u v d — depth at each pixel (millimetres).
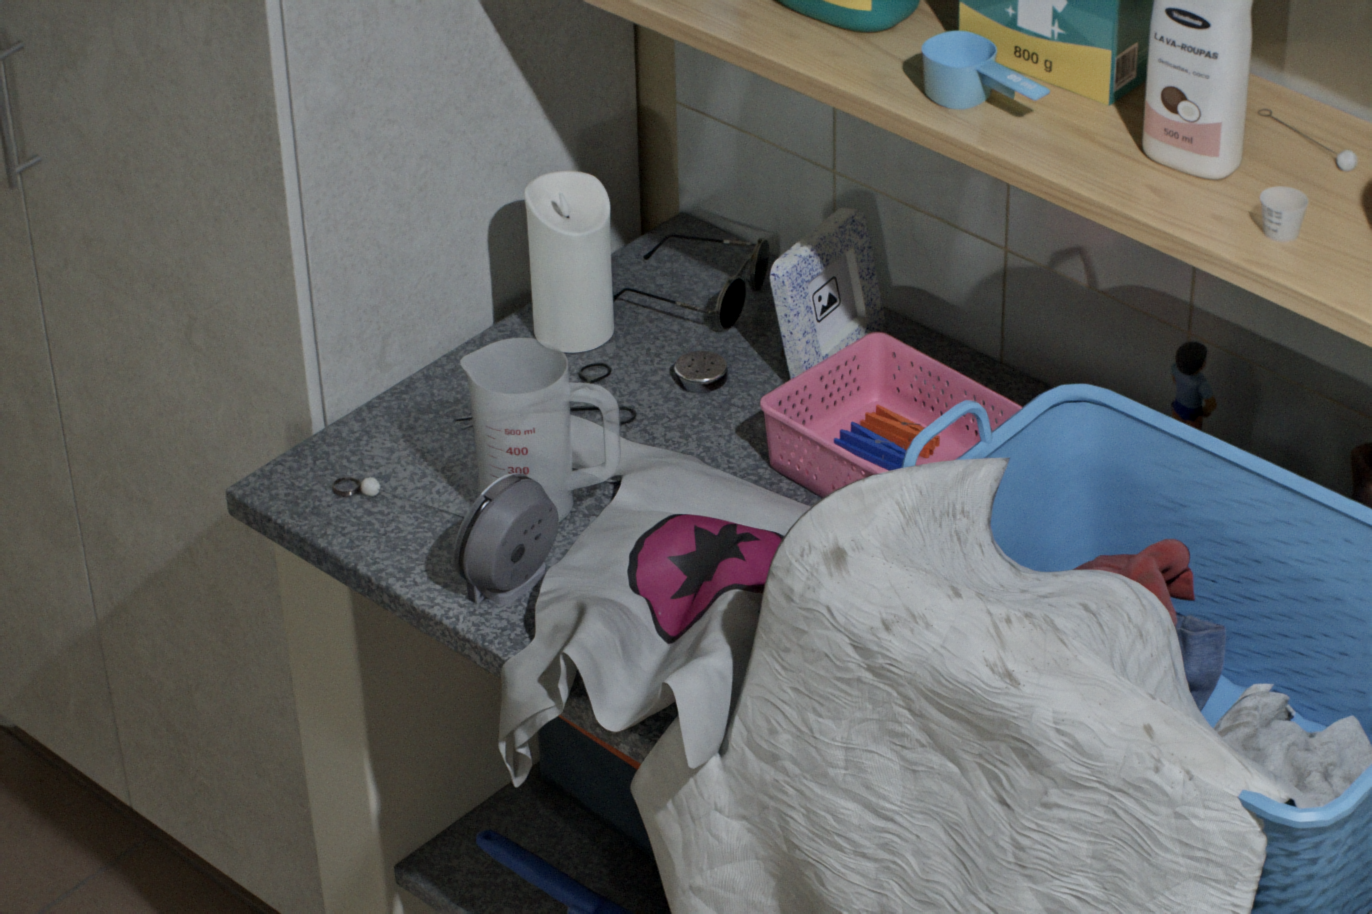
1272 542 2477
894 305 2982
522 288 3063
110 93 2872
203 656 3300
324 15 2689
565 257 2865
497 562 2615
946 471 2430
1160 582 2462
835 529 2359
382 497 2773
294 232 2786
